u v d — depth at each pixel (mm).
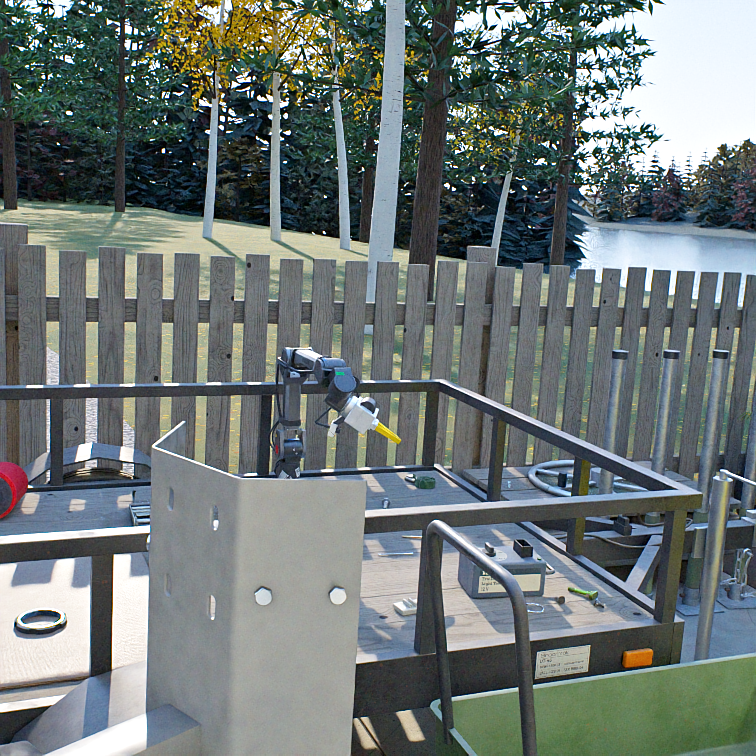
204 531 860
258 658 852
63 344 3267
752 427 3475
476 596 2190
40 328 3230
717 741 2066
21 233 3206
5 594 2066
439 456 3891
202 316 3443
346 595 847
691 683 2017
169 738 863
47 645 1848
